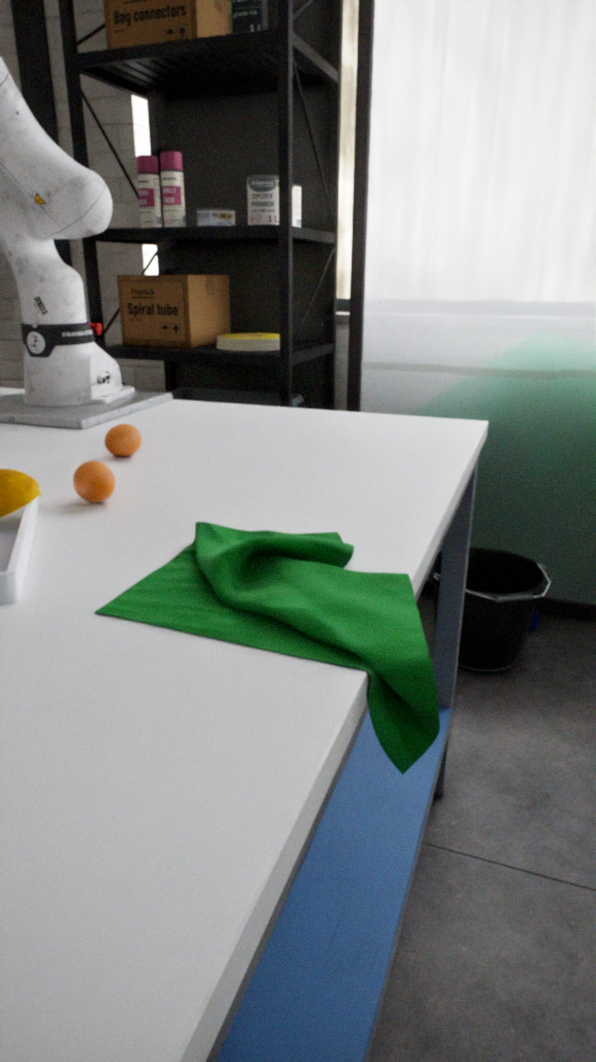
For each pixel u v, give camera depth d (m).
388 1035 0.984
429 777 1.152
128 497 0.774
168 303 2.146
